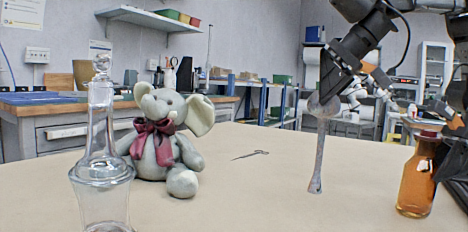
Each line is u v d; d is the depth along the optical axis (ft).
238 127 4.202
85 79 3.378
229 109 5.322
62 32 3.713
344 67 1.544
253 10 9.777
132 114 3.224
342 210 1.438
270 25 11.433
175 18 5.101
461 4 1.455
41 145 2.189
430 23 12.001
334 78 1.516
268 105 12.224
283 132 3.998
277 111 10.632
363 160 2.569
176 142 1.812
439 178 1.199
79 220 1.104
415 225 1.210
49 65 3.605
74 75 3.384
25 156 2.036
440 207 1.404
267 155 2.619
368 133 14.208
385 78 1.419
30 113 2.008
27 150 2.053
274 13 11.722
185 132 3.509
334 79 1.516
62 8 3.626
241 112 9.837
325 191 1.732
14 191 1.238
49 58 3.480
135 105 3.172
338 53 1.458
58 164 1.800
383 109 13.714
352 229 1.217
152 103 1.558
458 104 1.382
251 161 2.380
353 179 1.985
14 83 2.966
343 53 1.445
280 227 1.245
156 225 1.176
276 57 12.500
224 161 2.327
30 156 2.083
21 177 1.444
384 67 13.508
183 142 1.809
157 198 1.473
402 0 1.421
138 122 1.792
